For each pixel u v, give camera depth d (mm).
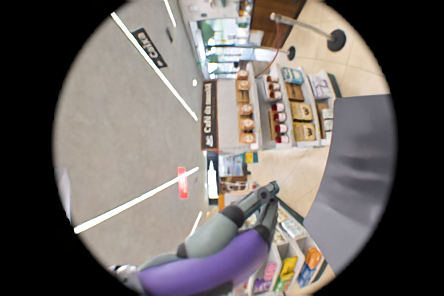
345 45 495
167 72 1956
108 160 768
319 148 1275
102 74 576
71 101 330
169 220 1830
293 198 1877
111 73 684
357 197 57
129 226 842
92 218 430
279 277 728
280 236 1194
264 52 2731
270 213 86
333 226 77
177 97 2609
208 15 2050
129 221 872
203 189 5523
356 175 64
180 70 2645
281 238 1159
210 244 51
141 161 1329
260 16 1084
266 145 1123
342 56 599
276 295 997
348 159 76
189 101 3682
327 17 488
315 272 568
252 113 938
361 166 59
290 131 825
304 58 1242
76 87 345
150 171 1525
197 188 4366
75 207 309
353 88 610
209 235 56
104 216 550
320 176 1226
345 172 79
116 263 426
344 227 61
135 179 1160
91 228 380
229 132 1135
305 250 923
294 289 844
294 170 1940
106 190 682
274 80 904
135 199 1055
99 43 396
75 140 407
